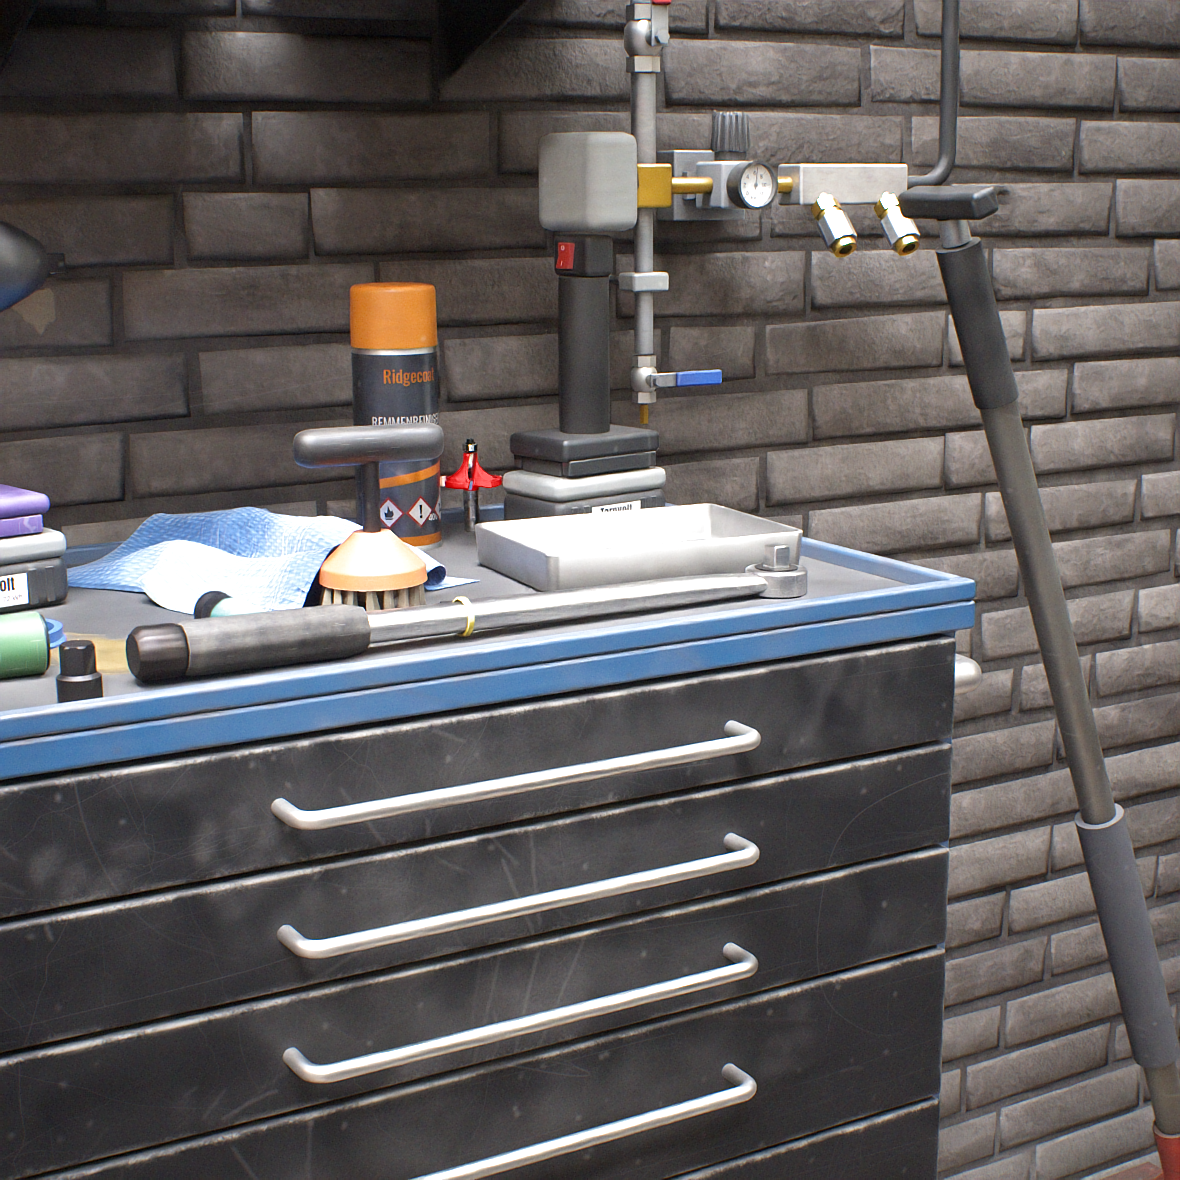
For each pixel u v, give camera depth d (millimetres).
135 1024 1057
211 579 1304
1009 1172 2149
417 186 1595
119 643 1182
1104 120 1963
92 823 1014
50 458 1473
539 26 1623
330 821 1044
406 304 1434
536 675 1138
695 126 1712
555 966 1180
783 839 1253
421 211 1593
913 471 1906
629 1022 1216
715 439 1780
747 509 1815
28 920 1008
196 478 1536
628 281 1628
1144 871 2177
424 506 1470
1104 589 2073
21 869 999
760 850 1245
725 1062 1261
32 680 1096
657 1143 1244
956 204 1554
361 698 1082
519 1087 1181
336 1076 1072
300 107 1532
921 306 1881
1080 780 1769
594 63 1652
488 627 1188
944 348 1905
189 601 1288
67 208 1448
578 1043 1202
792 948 1273
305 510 1587
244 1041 1081
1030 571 1691
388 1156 1142
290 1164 1109
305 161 1535
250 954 1074
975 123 1873
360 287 1440
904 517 1910
